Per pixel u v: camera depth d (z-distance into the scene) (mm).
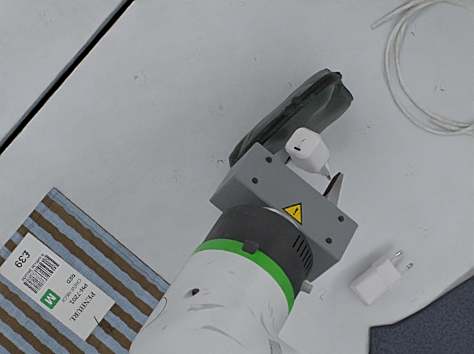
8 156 1179
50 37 1195
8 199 1173
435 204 1170
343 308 1157
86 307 1155
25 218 1170
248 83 1187
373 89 1186
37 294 1157
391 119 1182
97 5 1199
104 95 1186
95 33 1201
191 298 871
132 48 1193
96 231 1167
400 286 1159
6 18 1198
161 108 1184
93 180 1175
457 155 1177
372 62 1190
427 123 1181
